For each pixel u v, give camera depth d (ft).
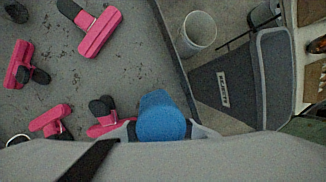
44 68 0.425
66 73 0.449
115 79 0.493
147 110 0.224
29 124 0.417
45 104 0.453
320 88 1.164
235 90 1.380
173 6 2.848
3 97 0.405
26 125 0.449
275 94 1.265
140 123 0.219
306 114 4.051
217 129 3.869
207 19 2.019
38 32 0.390
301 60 1.050
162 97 0.315
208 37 2.292
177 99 0.562
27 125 0.450
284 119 1.138
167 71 0.527
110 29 0.418
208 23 2.088
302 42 1.002
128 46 0.476
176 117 0.226
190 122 0.289
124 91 0.510
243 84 1.187
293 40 0.995
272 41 1.066
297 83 1.108
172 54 0.479
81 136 0.513
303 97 1.184
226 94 1.606
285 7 0.943
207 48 3.241
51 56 0.423
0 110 0.412
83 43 0.390
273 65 1.174
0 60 0.378
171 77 0.536
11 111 0.423
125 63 0.488
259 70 0.874
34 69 0.392
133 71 0.500
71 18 0.337
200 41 2.674
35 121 0.420
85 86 0.475
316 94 1.028
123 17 0.449
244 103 1.266
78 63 0.452
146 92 0.529
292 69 0.951
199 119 0.498
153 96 0.365
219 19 3.132
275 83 1.222
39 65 0.418
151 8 0.455
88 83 0.475
